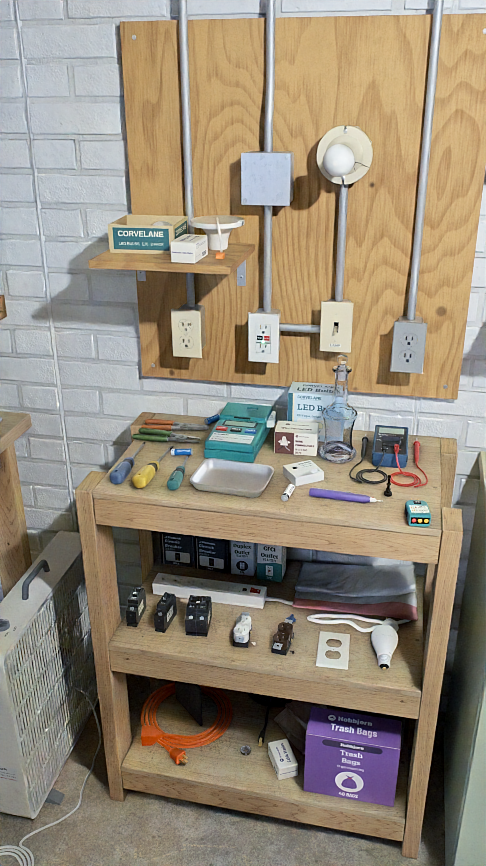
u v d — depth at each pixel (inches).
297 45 59.50
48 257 72.53
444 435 71.19
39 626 72.31
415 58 58.08
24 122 67.64
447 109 59.05
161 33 61.31
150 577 77.67
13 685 67.92
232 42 60.43
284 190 62.20
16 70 65.87
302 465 63.98
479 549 67.00
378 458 65.05
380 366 68.92
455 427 70.61
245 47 60.38
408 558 57.94
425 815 75.60
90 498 62.11
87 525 63.33
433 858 71.39
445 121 59.43
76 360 76.72
